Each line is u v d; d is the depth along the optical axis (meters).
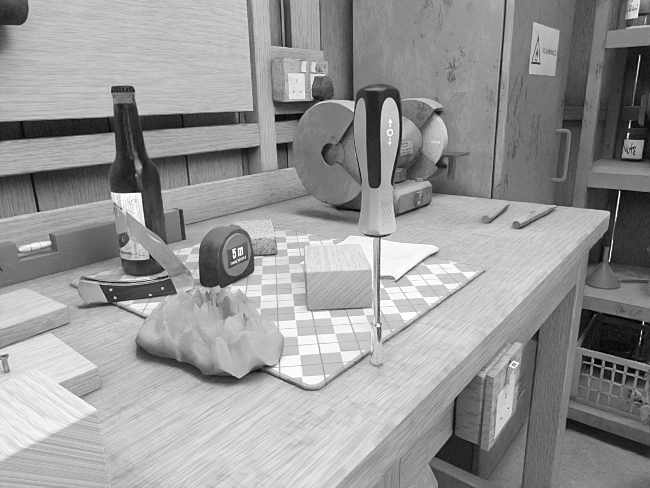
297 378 0.399
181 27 0.853
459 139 1.136
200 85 0.902
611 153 1.710
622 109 1.694
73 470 0.249
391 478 0.418
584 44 1.754
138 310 0.538
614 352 1.740
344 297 0.523
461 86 1.104
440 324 0.497
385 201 0.377
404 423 0.361
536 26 1.126
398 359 0.432
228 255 0.590
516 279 0.613
